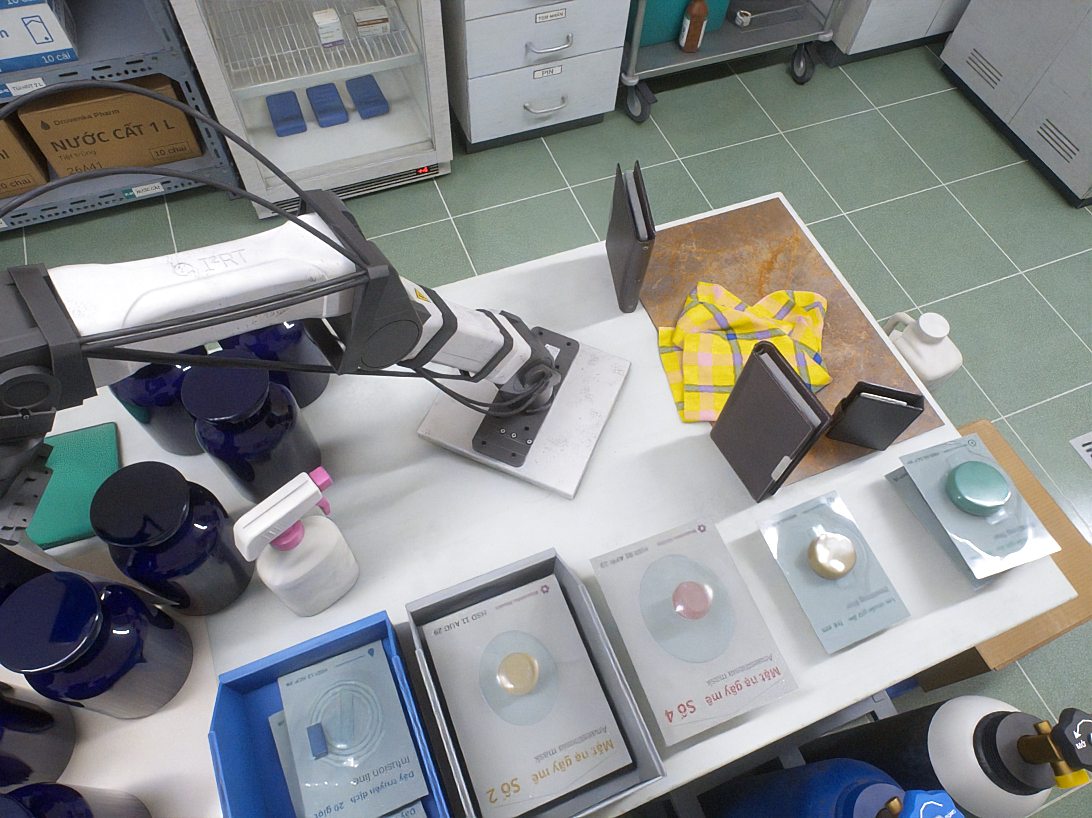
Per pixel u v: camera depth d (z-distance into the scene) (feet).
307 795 2.339
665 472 3.107
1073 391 7.004
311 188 7.170
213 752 2.140
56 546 2.808
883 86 9.086
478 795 2.337
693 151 8.341
